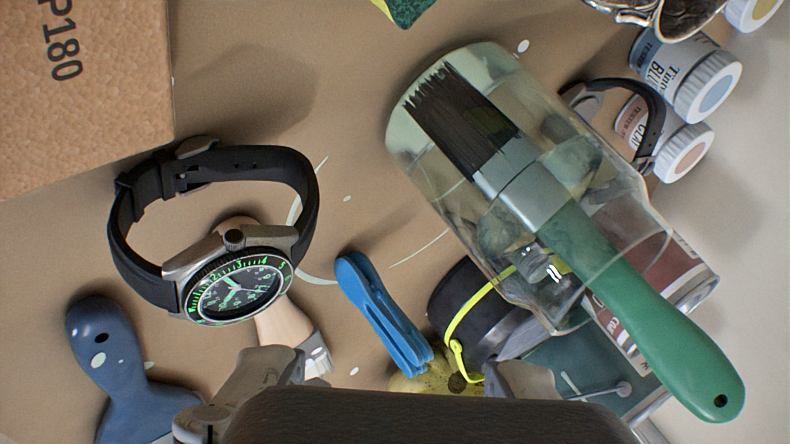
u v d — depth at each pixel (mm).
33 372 307
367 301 378
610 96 441
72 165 198
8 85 164
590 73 401
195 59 231
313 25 250
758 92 514
